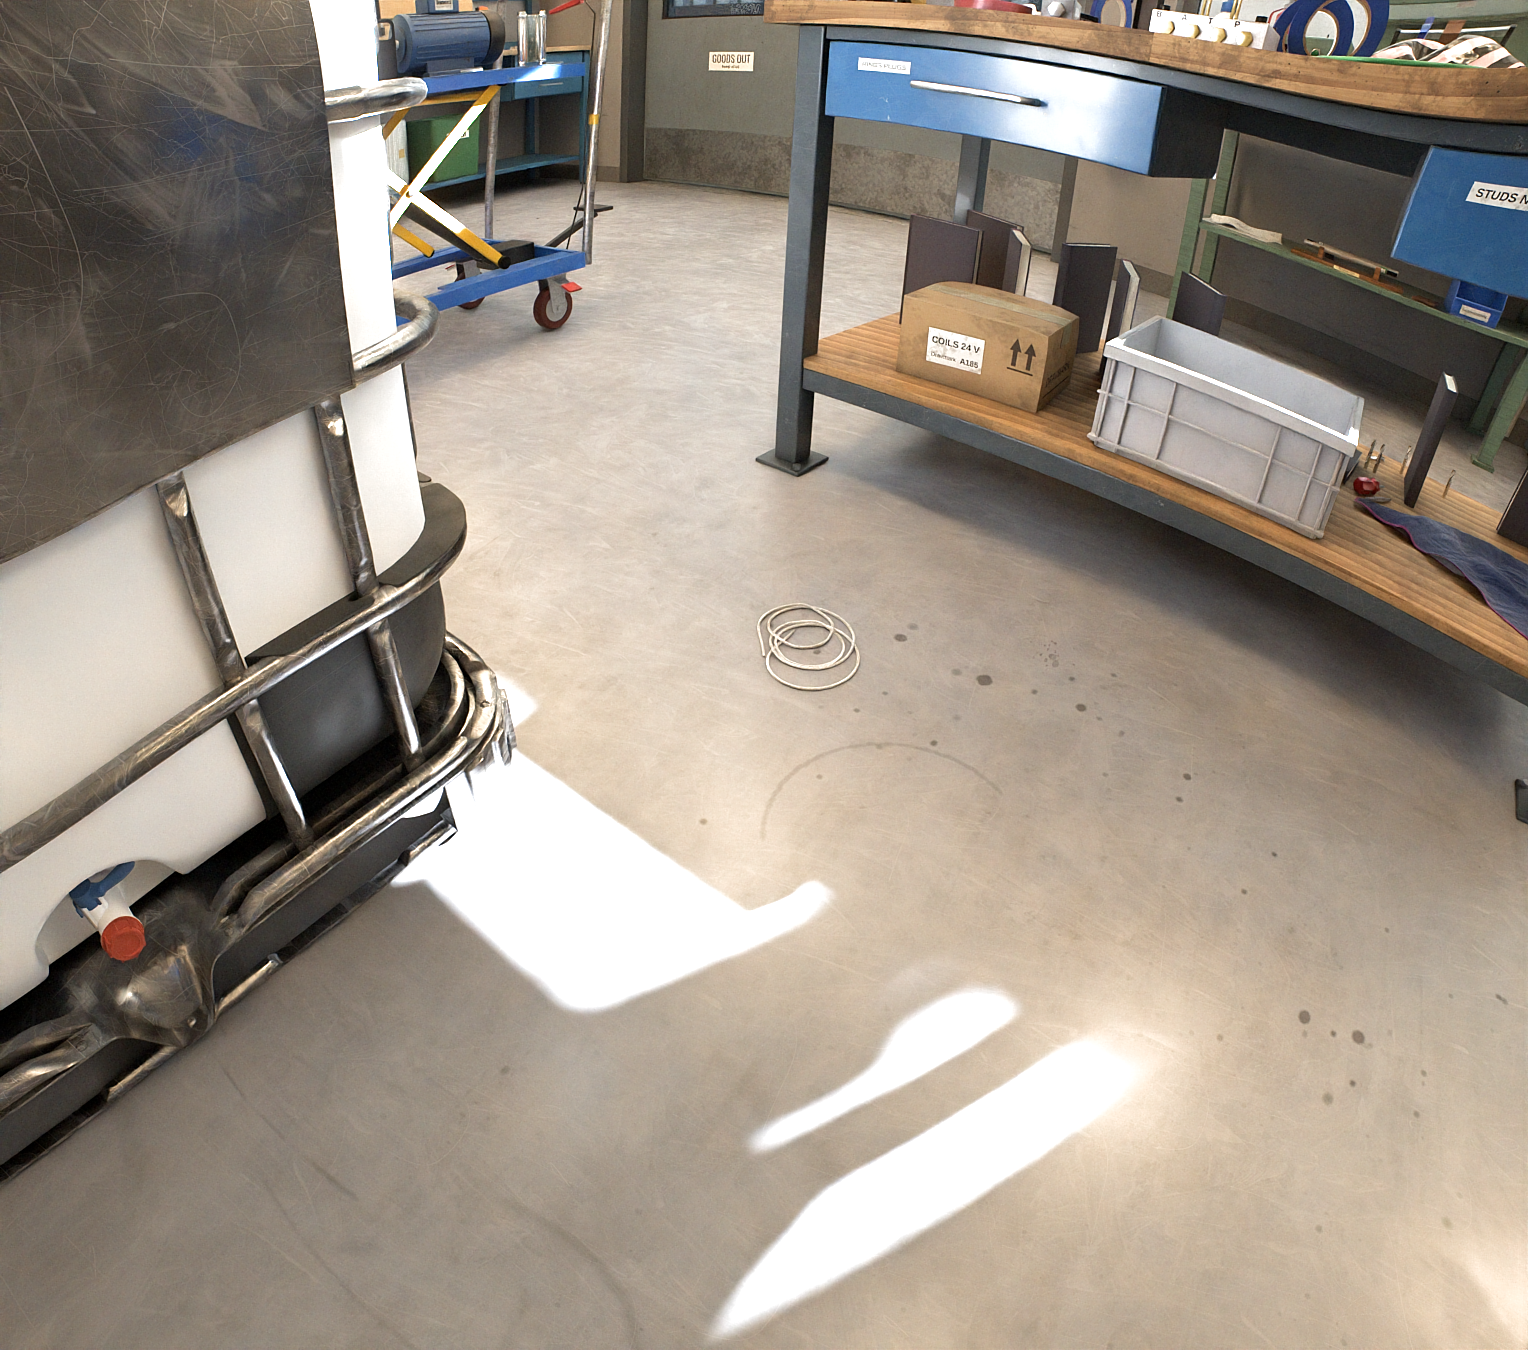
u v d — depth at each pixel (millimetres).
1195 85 852
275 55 398
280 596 641
